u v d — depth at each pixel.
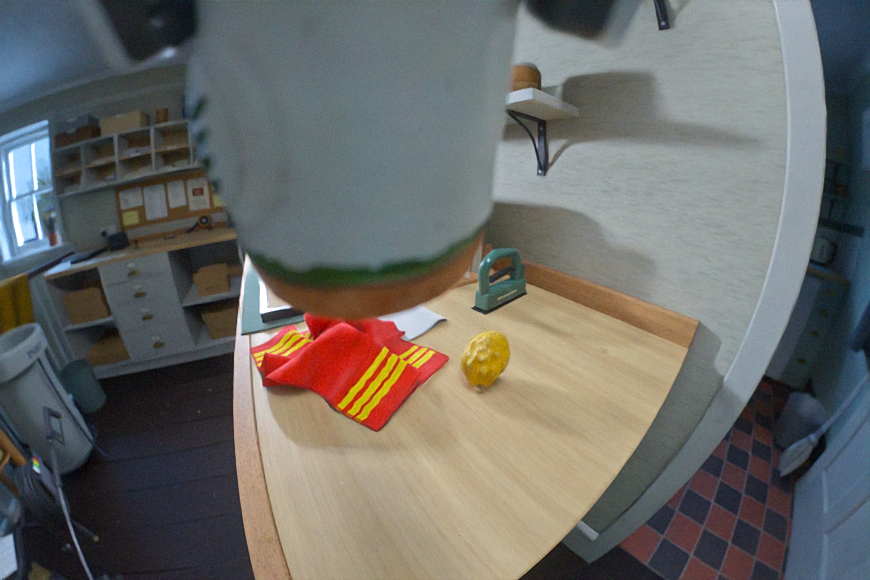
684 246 0.370
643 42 0.319
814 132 0.123
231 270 1.959
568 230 0.588
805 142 0.141
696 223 0.343
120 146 1.217
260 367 0.342
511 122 0.628
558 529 0.155
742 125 0.230
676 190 0.363
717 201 0.302
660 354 0.360
